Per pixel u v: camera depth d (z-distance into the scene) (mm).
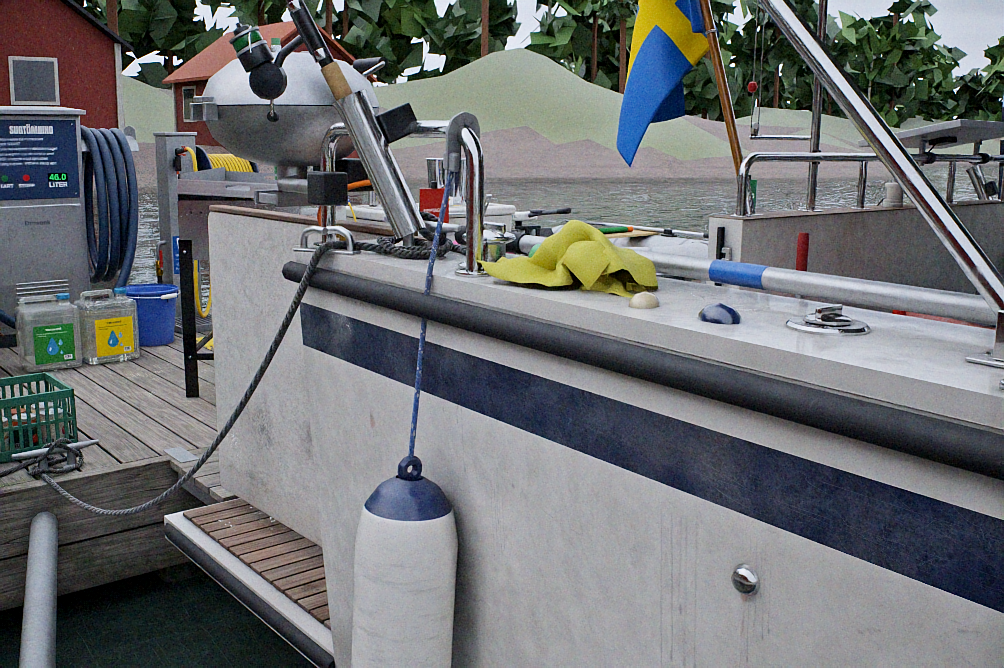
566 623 1256
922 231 2939
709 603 1040
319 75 1765
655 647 1124
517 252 1526
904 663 855
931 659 832
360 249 1589
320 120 1767
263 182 4351
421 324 1366
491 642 1414
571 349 1103
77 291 4651
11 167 4368
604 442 1131
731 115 2482
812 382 883
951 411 777
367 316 1532
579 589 1220
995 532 764
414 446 1389
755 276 1181
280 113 1738
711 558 1025
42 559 2470
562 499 1214
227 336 2529
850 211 2668
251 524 2502
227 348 2537
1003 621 771
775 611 967
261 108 1734
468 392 1341
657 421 1054
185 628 2859
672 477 1051
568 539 1220
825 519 898
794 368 896
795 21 984
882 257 2806
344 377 1634
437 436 1427
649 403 1059
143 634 2817
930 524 810
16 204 4419
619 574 1152
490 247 1420
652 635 1124
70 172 4540
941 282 3074
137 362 4249
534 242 1488
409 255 1520
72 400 3031
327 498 1779
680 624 1083
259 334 2393
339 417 1677
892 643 861
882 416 804
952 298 997
